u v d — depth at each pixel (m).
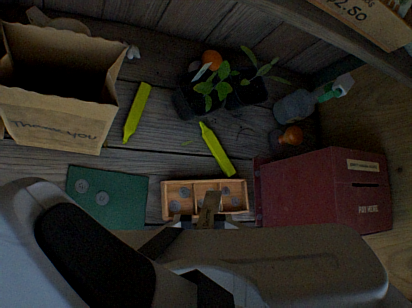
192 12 0.536
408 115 0.525
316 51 0.672
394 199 0.543
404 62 0.416
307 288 0.107
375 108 0.604
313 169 0.489
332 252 0.134
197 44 0.632
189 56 0.614
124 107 0.522
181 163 0.553
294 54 0.691
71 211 0.060
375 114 0.603
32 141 0.403
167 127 0.555
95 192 0.462
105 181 0.474
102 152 0.485
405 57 0.425
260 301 0.111
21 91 0.239
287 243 0.148
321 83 0.767
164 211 0.501
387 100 0.574
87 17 0.518
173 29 0.591
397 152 0.546
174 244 0.152
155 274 0.062
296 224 0.514
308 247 0.142
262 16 0.547
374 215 0.479
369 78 0.620
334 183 0.443
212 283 0.066
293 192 0.530
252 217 0.605
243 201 0.590
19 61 0.315
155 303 0.055
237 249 0.145
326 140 0.741
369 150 0.614
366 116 0.627
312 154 0.494
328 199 0.451
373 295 0.102
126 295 0.051
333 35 0.316
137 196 0.495
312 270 0.124
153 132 0.539
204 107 0.521
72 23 0.433
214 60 0.545
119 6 0.505
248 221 0.621
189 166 0.560
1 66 0.239
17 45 0.280
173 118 0.565
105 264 0.056
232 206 0.580
